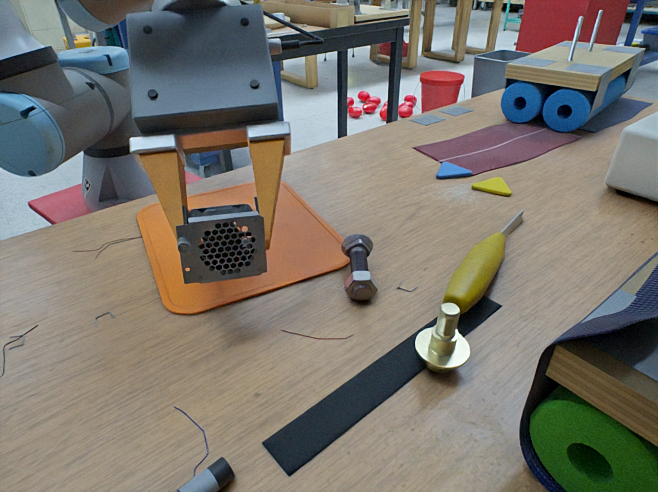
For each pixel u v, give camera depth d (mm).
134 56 303
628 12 6847
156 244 416
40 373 293
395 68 1852
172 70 303
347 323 327
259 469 236
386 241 417
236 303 348
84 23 407
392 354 299
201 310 338
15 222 1967
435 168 553
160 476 234
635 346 191
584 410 194
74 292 363
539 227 433
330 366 294
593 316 206
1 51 438
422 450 243
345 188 511
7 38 442
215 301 346
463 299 308
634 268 376
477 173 537
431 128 675
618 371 180
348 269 382
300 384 282
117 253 409
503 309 336
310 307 342
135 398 275
